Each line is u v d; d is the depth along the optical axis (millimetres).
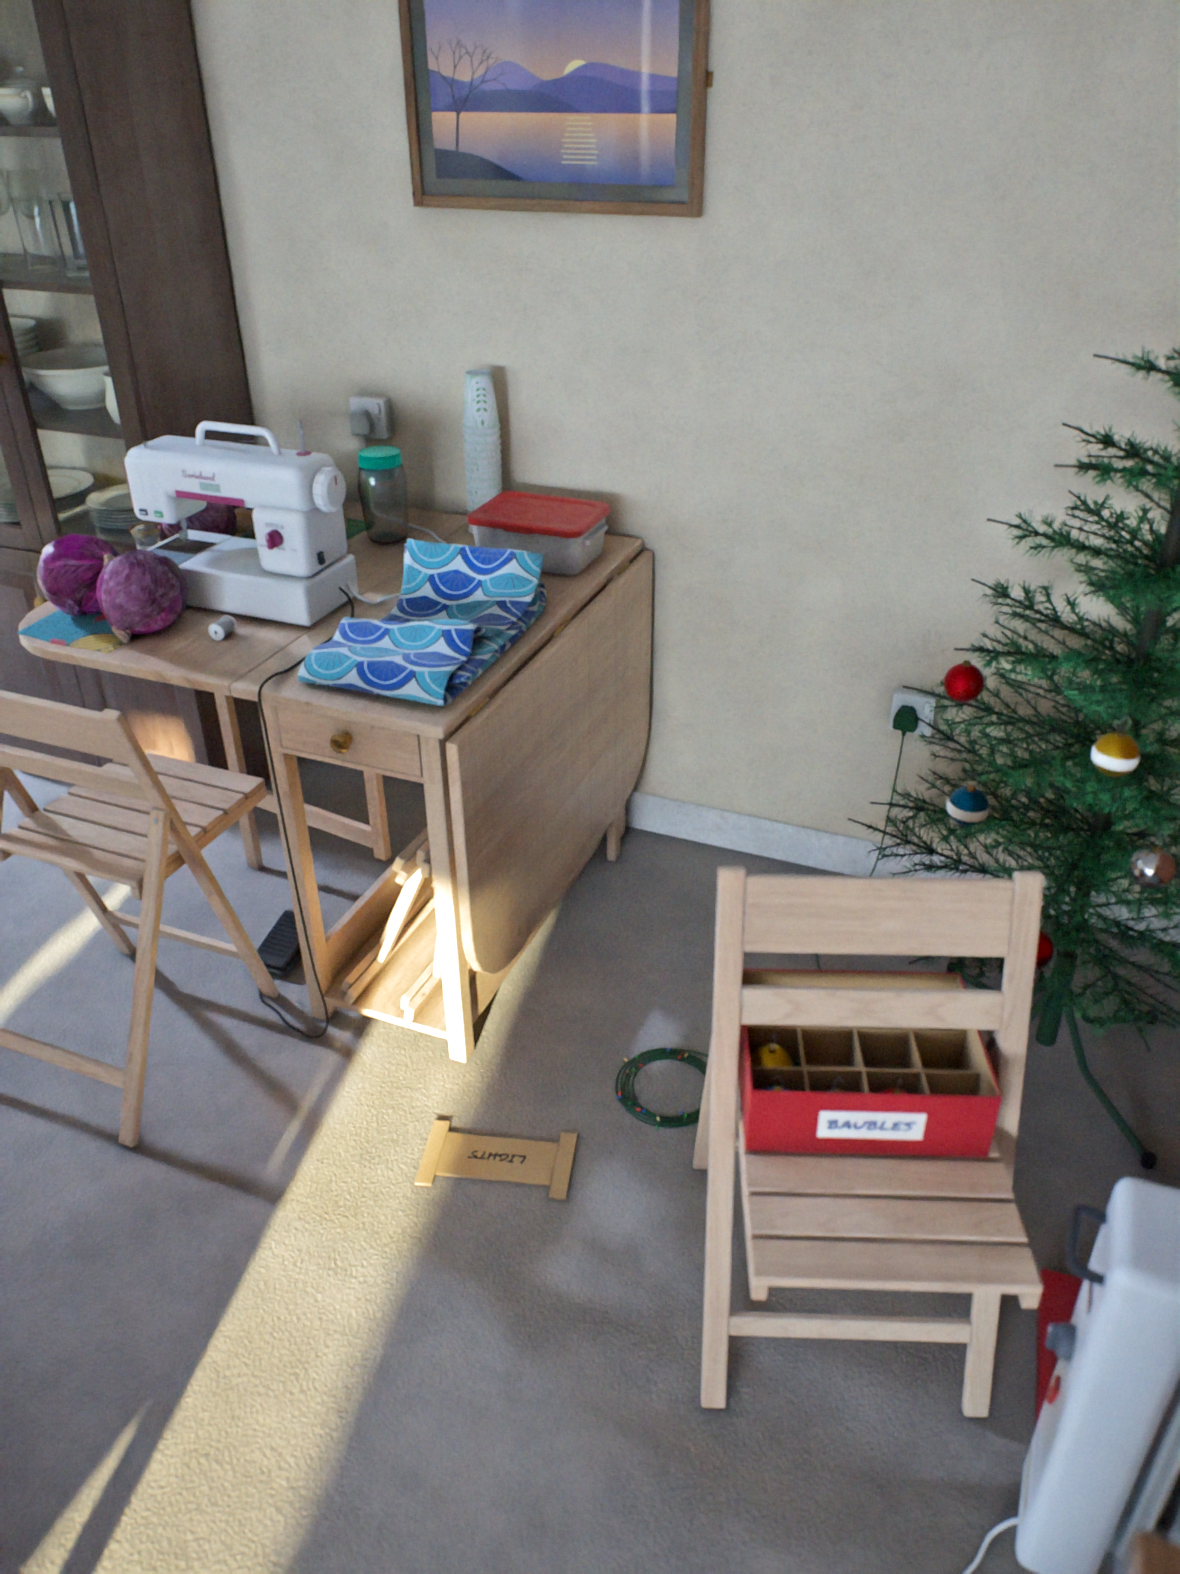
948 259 2077
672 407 2396
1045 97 1911
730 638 2599
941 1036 1592
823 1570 1496
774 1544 1523
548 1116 2140
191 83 2407
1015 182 1983
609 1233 1927
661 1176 2024
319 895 2710
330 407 2703
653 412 2417
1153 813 1651
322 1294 1835
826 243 2140
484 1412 1674
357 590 2264
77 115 2168
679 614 2618
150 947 2021
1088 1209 1255
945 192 2029
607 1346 1758
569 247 2320
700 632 2620
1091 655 1774
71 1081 2222
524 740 2084
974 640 2392
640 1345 1759
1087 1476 1298
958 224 2045
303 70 2351
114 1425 1662
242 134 2465
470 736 1876
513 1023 2346
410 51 2233
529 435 2547
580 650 2254
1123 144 1902
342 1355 1749
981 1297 1609
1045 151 1946
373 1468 1609
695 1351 1750
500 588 2109
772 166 2112
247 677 1987
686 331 2312
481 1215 1958
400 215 2419
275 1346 1762
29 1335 1780
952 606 2375
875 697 2535
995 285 2069
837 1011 1516
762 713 2660
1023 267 2039
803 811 2744
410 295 2496
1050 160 1950
